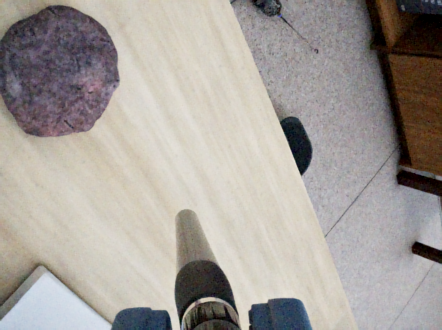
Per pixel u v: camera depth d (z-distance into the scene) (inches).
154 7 9.92
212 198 12.11
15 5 8.15
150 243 11.21
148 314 3.75
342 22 67.24
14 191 8.91
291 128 62.87
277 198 13.66
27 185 9.05
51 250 9.66
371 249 86.38
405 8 67.66
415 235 97.25
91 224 10.13
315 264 15.60
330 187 73.73
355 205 79.43
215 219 12.34
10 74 7.96
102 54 8.88
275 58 60.44
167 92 10.60
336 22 66.41
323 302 16.47
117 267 10.78
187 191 11.57
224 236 12.67
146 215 10.97
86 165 9.76
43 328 9.32
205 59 11.04
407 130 77.44
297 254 14.85
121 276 10.90
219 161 11.99
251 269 13.65
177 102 10.83
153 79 10.31
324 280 16.17
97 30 8.76
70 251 9.94
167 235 11.48
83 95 8.87
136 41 9.85
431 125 72.81
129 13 9.60
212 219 12.27
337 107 70.53
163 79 10.46
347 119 72.74
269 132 12.87
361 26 70.25
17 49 7.93
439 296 115.61
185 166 11.36
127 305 11.18
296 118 60.69
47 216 9.45
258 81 12.22
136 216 10.81
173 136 10.96
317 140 69.20
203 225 12.12
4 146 8.61
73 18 8.40
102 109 9.20
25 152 8.89
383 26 67.97
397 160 85.24
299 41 62.50
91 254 10.28
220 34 11.15
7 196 8.84
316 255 15.51
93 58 8.66
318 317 16.51
